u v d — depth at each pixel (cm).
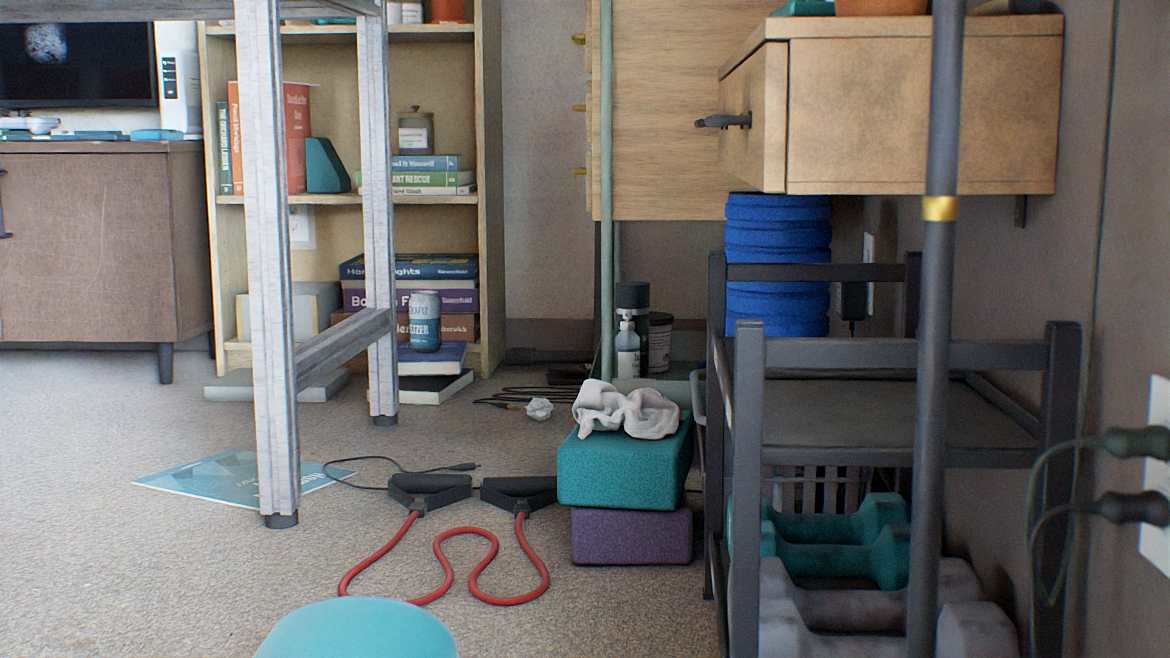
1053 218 90.0
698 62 171.0
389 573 142.6
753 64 101.6
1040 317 92.9
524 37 274.3
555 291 283.5
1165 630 69.7
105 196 239.0
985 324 108.6
